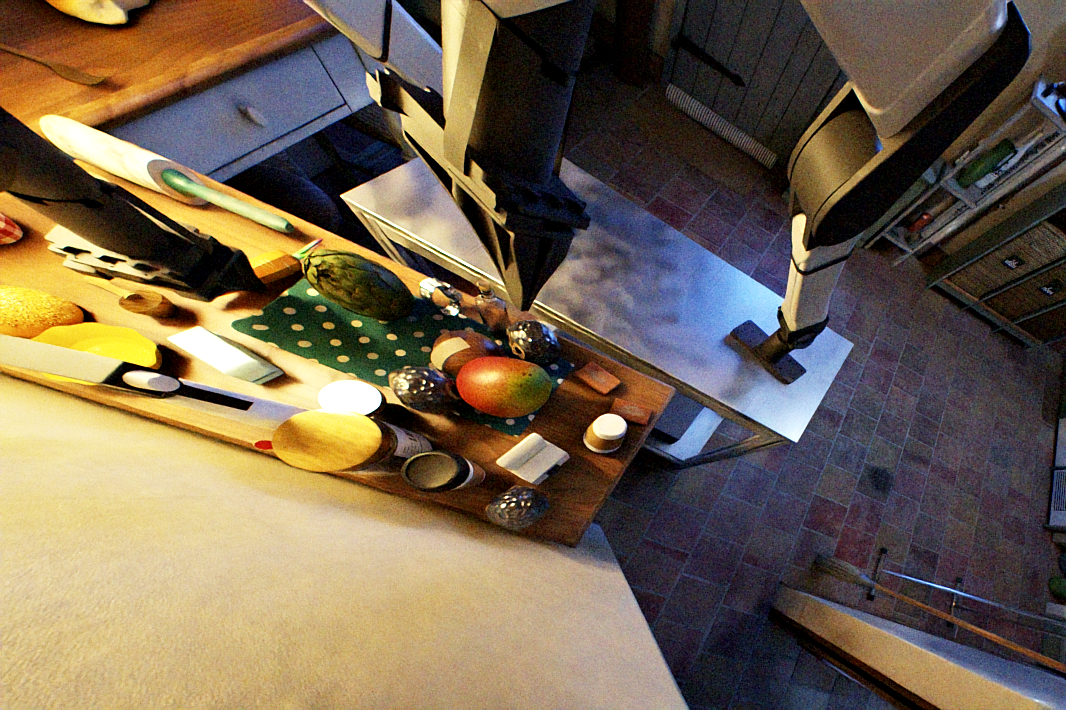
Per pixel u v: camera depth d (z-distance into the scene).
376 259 0.425
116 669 0.086
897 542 1.576
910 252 1.915
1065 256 1.702
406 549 0.246
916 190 1.607
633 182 1.545
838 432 1.611
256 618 0.122
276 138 0.534
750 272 1.657
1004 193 1.699
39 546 0.120
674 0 1.446
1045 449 2.139
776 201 1.835
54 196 0.217
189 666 0.094
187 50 0.417
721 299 0.589
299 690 0.098
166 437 0.323
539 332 0.386
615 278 0.530
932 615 1.546
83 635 0.092
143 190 0.365
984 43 0.147
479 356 0.397
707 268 0.595
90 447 0.230
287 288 0.387
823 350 0.642
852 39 0.142
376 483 0.375
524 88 0.132
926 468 1.750
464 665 0.136
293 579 0.155
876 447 1.667
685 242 0.592
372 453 0.283
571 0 0.114
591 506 0.442
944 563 1.643
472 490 0.402
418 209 0.455
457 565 0.250
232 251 0.315
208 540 0.163
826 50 1.421
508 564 0.297
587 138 1.518
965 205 1.770
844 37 0.141
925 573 1.590
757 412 0.560
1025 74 1.324
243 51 0.441
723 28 1.459
